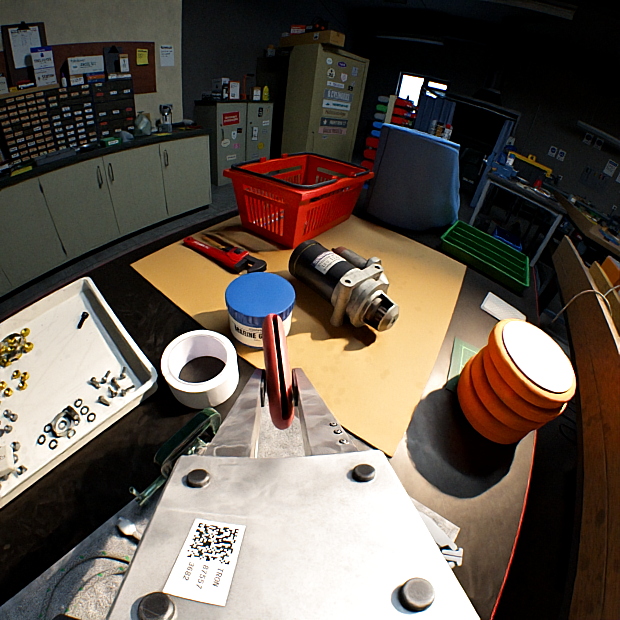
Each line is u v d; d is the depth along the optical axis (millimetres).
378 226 801
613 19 1190
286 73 3324
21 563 140
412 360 426
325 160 770
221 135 2804
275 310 370
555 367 276
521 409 269
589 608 100
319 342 435
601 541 139
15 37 823
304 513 52
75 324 391
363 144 5822
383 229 790
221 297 486
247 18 2833
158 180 2003
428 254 712
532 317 570
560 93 3091
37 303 378
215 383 312
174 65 1886
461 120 4613
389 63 4830
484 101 3032
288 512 52
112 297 457
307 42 2404
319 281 466
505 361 284
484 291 622
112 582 160
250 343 399
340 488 60
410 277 610
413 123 3932
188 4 2166
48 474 220
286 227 599
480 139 4581
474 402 324
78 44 1180
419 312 519
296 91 2874
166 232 2224
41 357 329
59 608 124
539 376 263
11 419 243
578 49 2175
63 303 422
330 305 503
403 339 459
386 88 5240
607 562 118
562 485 553
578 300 464
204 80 3079
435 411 362
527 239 3523
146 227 2194
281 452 299
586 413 283
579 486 238
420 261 674
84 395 304
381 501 55
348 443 104
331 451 99
